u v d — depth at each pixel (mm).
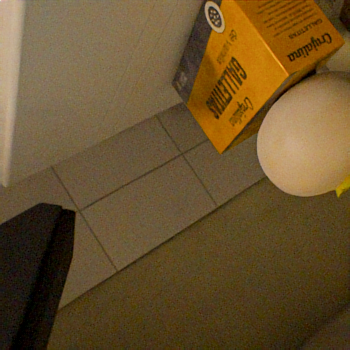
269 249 632
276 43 320
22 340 54
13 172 446
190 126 651
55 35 281
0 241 64
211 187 628
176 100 554
